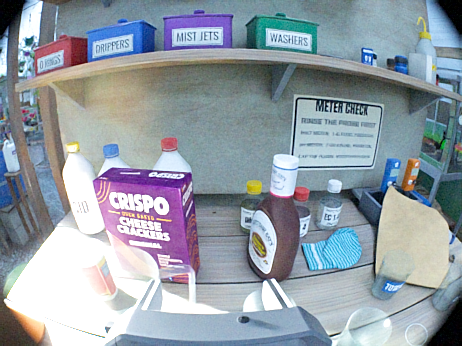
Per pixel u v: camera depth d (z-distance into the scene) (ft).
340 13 1.571
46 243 1.476
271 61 1.250
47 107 1.963
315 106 1.898
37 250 4.619
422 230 1.371
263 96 1.853
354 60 1.742
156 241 1.191
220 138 1.971
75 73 1.151
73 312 0.961
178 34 1.237
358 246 1.483
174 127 1.912
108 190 1.112
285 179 1.165
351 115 1.938
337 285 1.274
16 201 4.340
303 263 1.498
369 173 2.184
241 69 1.760
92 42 1.199
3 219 4.183
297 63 1.243
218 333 0.287
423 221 1.417
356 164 2.132
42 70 1.216
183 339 0.267
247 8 1.561
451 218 5.125
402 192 1.903
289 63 1.312
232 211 2.145
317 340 0.279
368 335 0.868
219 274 1.424
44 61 1.190
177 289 1.287
